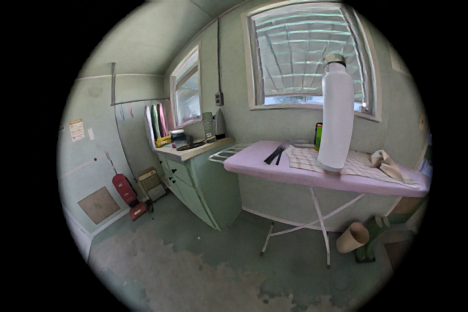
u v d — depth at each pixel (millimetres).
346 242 298
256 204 904
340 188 126
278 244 603
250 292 247
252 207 958
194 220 875
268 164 223
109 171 474
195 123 889
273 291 234
